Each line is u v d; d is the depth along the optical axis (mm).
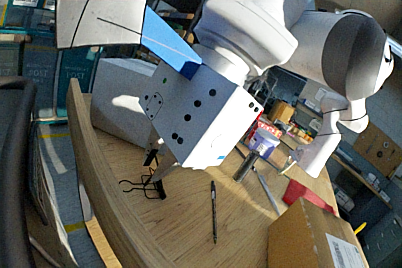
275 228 214
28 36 627
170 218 193
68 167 985
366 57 80
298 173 551
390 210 1213
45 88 979
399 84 1385
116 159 242
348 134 2249
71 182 901
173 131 144
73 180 924
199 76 134
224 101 115
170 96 154
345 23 87
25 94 161
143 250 87
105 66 230
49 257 100
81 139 161
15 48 586
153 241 96
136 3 57
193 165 141
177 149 138
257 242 204
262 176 379
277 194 355
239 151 471
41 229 136
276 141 498
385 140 1698
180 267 136
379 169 1775
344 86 113
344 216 2003
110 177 129
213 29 104
